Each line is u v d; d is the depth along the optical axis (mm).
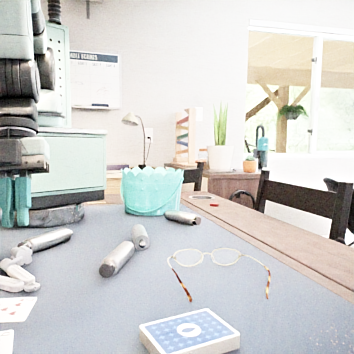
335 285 538
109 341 381
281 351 368
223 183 1927
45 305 462
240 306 463
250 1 2939
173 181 1015
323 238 799
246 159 2027
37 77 585
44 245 678
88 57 2627
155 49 2763
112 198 1302
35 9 749
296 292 510
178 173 1027
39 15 768
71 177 879
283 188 1195
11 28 556
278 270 594
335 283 546
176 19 2787
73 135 879
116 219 955
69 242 740
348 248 728
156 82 2789
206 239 770
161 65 2787
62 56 1051
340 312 454
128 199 1029
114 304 464
